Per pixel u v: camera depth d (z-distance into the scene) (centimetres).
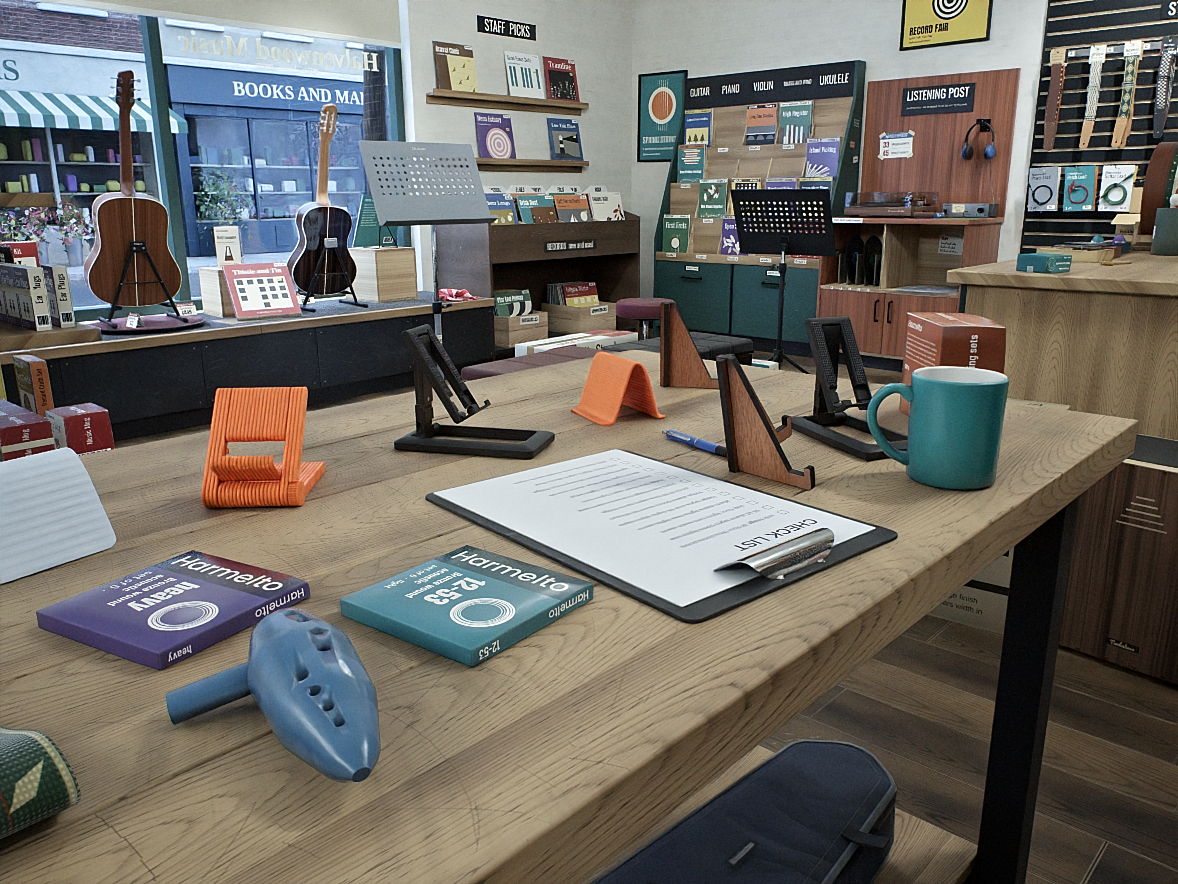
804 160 600.3
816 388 100.2
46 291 191.9
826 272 576.4
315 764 39.3
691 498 76.8
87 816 38.8
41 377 227.7
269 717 42.1
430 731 44.5
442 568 60.9
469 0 583.1
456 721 45.4
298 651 44.0
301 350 463.4
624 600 58.7
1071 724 187.2
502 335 591.2
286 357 458.0
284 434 77.8
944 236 563.4
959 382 77.0
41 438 196.3
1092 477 92.9
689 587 59.5
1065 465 86.8
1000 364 96.5
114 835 37.4
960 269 255.9
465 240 570.2
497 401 115.3
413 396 118.5
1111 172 490.2
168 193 477.7
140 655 50.7
